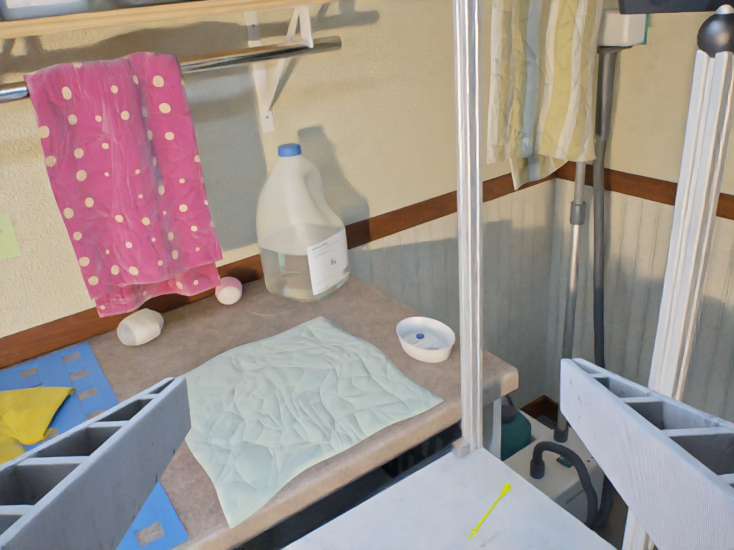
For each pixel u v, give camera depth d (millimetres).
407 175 1469
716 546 65
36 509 67
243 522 708
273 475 767
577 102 1060
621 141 1576
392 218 1470
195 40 1085
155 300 1198
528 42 1000
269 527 734
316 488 759
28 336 1080
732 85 364
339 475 775
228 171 1202
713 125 369
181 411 116
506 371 928
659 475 78
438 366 956
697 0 351
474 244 667
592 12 1014
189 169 925
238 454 808
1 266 1021
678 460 73
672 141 1459
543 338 2035
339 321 1113
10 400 949
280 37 1174
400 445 826
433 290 1651
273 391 932
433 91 1431
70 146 822
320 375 960
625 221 1643
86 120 831
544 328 2020
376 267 1507
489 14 1453
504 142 1045
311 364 991
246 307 1196
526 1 976
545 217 1830
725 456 80
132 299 977
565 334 1517
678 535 73
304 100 1247
